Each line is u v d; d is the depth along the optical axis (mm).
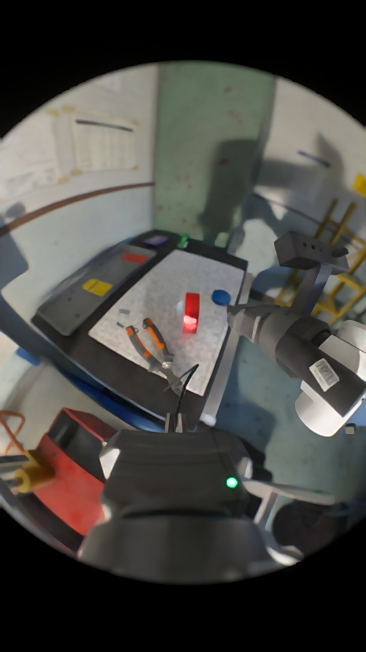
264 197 1038
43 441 181
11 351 265
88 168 283
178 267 534
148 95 203
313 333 138
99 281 446
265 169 841
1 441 203
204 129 323
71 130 154
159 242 631
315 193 788
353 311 1255
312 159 591
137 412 1005
